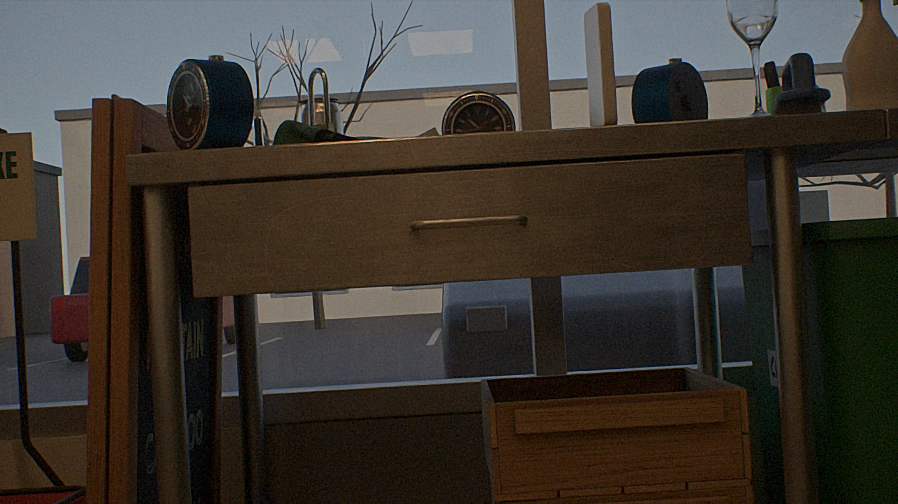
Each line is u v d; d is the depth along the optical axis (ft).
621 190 4.779
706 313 6.571
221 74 4.910
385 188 4.790
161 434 4.842
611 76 4.851
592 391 6.203
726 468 5.021
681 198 4.776
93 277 4.877
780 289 4.834
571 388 6.202
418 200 4.788
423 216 4.787
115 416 4.868
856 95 6.412
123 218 4.879
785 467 4.851
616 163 4.781
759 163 5.558
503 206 4.784
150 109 5.155
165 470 4.837
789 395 4.821
